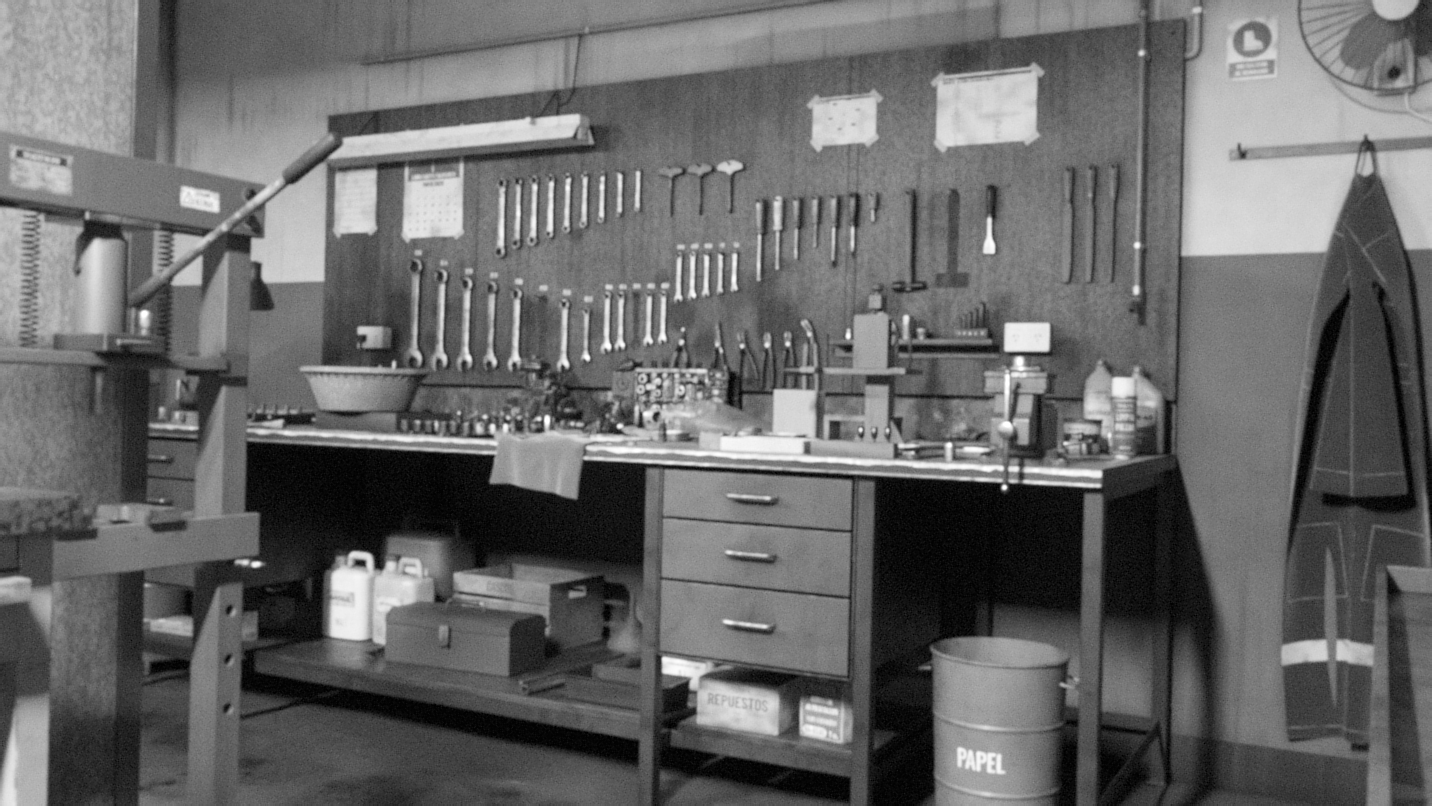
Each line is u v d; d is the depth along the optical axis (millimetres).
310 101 5009
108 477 2164
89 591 2136
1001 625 3666
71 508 1403
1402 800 672
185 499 3846
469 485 4603
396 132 4747
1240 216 3375
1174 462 3397
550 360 4397
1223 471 3387
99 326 1815
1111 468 2696
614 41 4330
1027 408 2547
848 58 3881
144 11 2207
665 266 4181
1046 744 2749
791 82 3972
